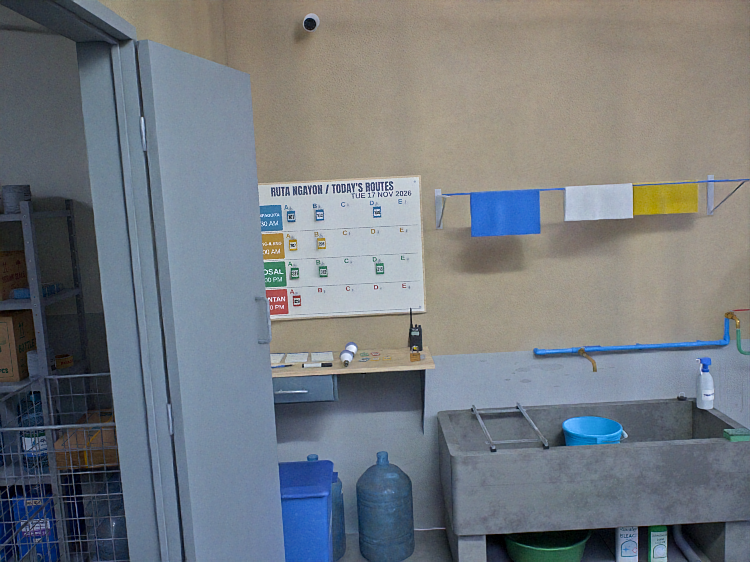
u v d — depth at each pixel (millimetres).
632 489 2900
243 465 2390
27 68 3223
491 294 3392
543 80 3258
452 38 3227
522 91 3263
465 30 3223
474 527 2915
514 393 3460
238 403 2360
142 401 2011
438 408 3466
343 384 3443
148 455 2033
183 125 2037
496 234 2995
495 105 3270
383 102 3263
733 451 2883
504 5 3211
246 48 3222
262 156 3289
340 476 3508
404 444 3489
